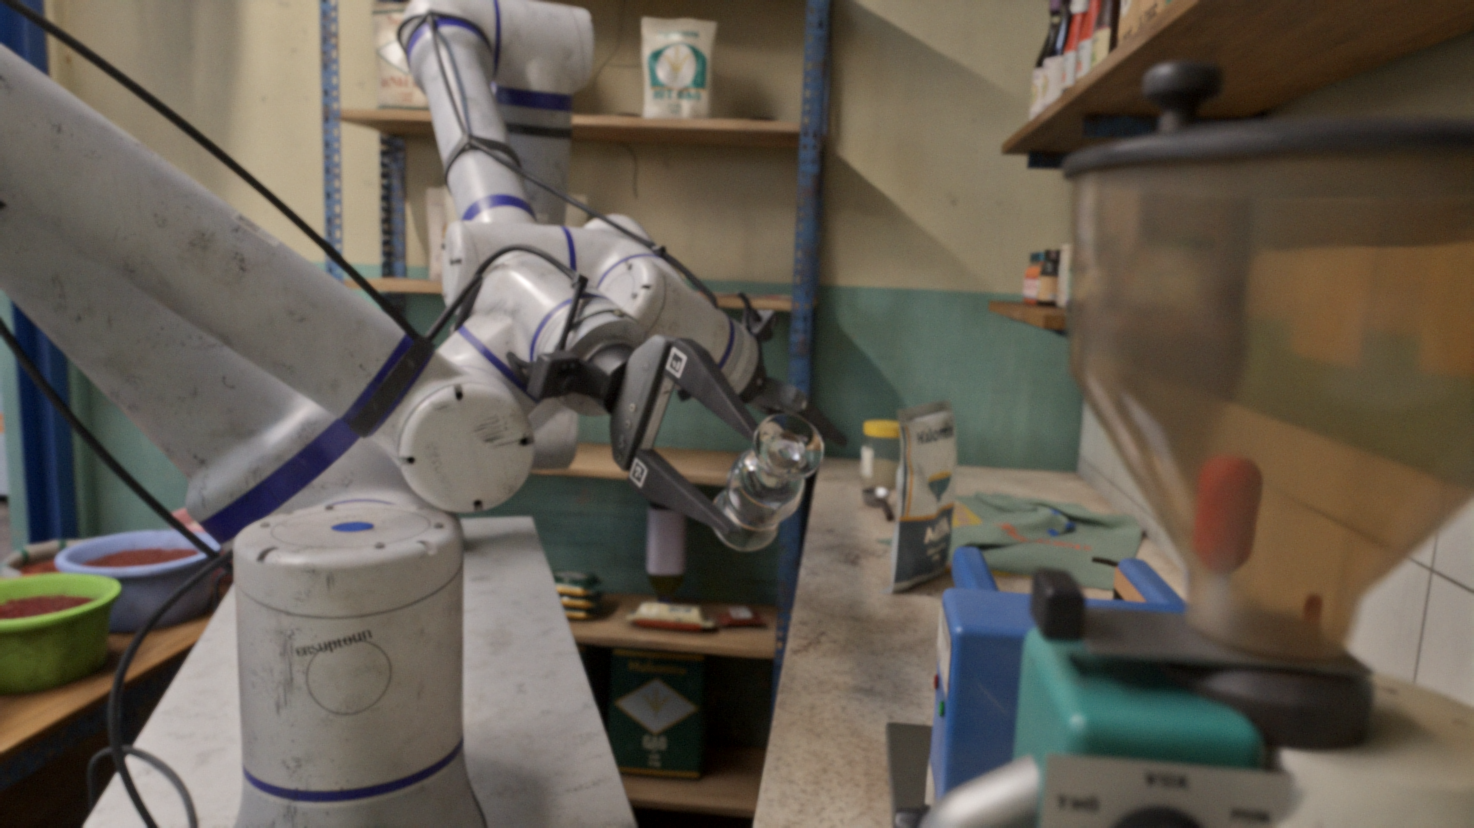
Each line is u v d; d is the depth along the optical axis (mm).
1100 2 1446
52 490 2427
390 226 2298
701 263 2246
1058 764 312
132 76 2313
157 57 2301
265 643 676
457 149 1172
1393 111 1006
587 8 2187
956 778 570
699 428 2304
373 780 696
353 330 730
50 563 2220
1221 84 313
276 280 708
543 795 913
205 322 707
